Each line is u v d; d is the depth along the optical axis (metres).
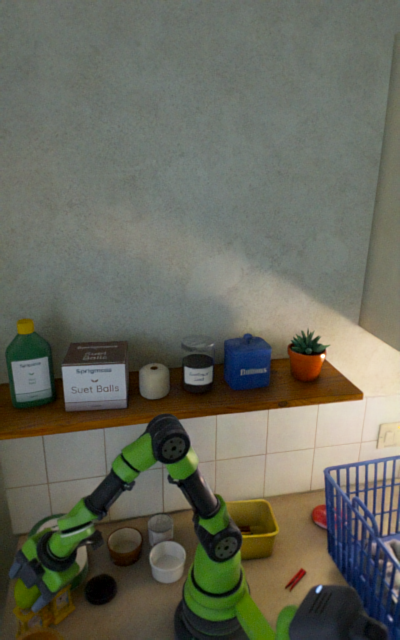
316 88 1.053
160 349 1.178
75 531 0.743
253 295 1.185
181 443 0.765
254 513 1.277
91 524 0.764
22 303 1.067
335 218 1.165
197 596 0.902
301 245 1.169
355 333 1.290
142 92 0.979
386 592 1.048
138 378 1.142
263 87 1.027
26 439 1.170
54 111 0.955
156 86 0.981
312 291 1.218
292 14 0.991
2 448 1.163
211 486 1.343
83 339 1.126
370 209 1.178
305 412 1.330
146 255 1.092
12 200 0.992
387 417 1.401
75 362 0.969
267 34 0.994
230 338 1.211
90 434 1.204
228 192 1.085
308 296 1.220
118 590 1.099
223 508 0.864
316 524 1.304
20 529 1.252
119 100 0.974
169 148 1.026
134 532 1.225
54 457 1.203
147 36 0.947
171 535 1.214
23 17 0.890
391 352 1.337
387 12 1.031
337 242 1.188
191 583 0.923
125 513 1.308
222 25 0.970
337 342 1.287
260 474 1.368
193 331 1.182
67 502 1.256
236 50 0.991
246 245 1.137
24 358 0.969
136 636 0.992
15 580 1.119
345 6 1.008
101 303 1.106
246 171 1.079
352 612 0.541
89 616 1.034
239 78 1.011
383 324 1.166
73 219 1.031
